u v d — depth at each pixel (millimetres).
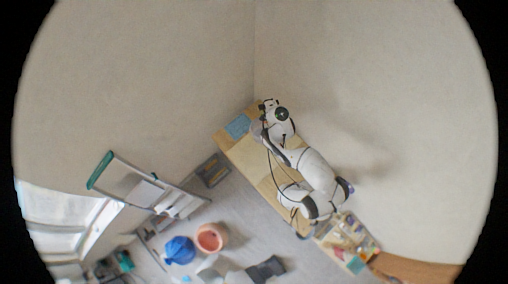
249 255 1617
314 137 1171
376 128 608
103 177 664
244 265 1562
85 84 295
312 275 1481
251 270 1458
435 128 289
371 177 844
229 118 1536
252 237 1707
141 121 712
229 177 1969
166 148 1090
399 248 843
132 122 659
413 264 545
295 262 1574
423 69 237
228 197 1880
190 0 399
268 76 1094
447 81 158
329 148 1092
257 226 1760
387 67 375
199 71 791
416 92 315
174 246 1308
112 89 435
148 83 586
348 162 988
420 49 204
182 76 726
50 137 197
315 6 421
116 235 1225
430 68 206
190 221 1748
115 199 743
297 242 1679
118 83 445
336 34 462
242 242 1681
